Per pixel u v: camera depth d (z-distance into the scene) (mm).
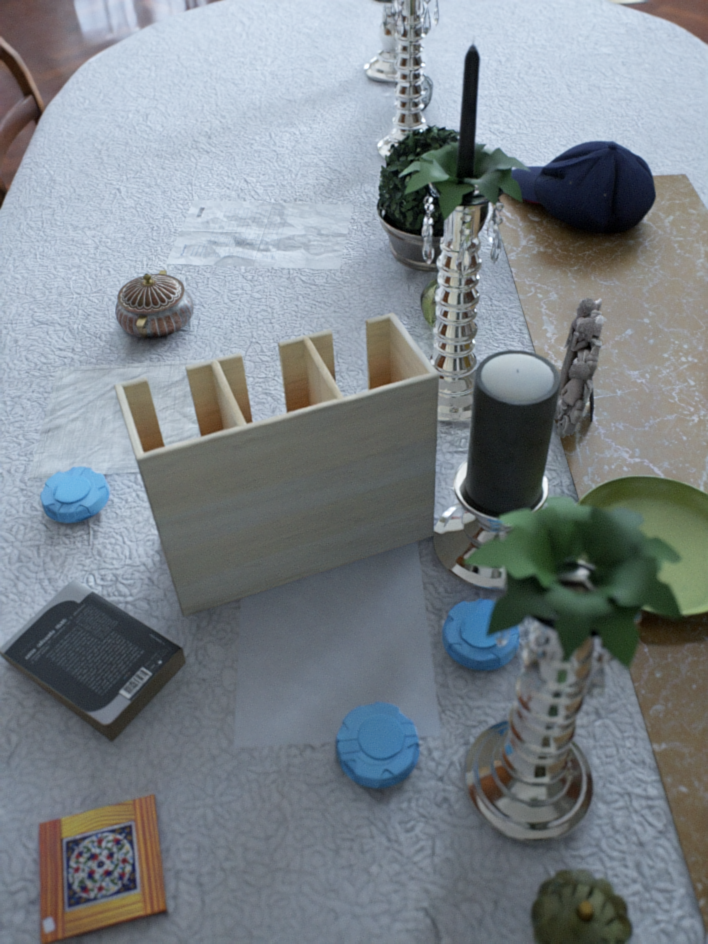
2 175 3266
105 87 2005
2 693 948
